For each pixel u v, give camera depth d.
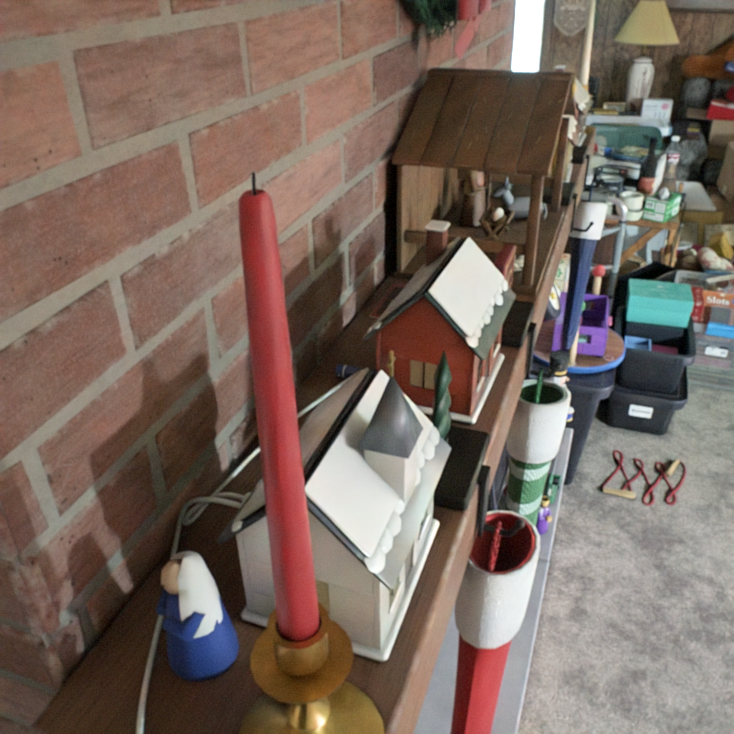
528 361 0.870
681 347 2.918
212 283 0.567
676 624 2.106
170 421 0.546
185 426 0.564
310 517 0.426
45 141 0.379
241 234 0.252
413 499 0.476
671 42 5.026
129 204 0.455
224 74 0.535
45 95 0.374
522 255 0.931
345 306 0.874
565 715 1.866
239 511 0.478
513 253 0.838
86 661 0.473
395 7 0.874
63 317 0.413
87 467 0.458
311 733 0.403
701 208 4.396
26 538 0.413
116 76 0.423
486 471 0.625
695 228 4.295
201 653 0.450
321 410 0.525
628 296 2.927
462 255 0.716
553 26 5.643
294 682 0.366
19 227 0.373
